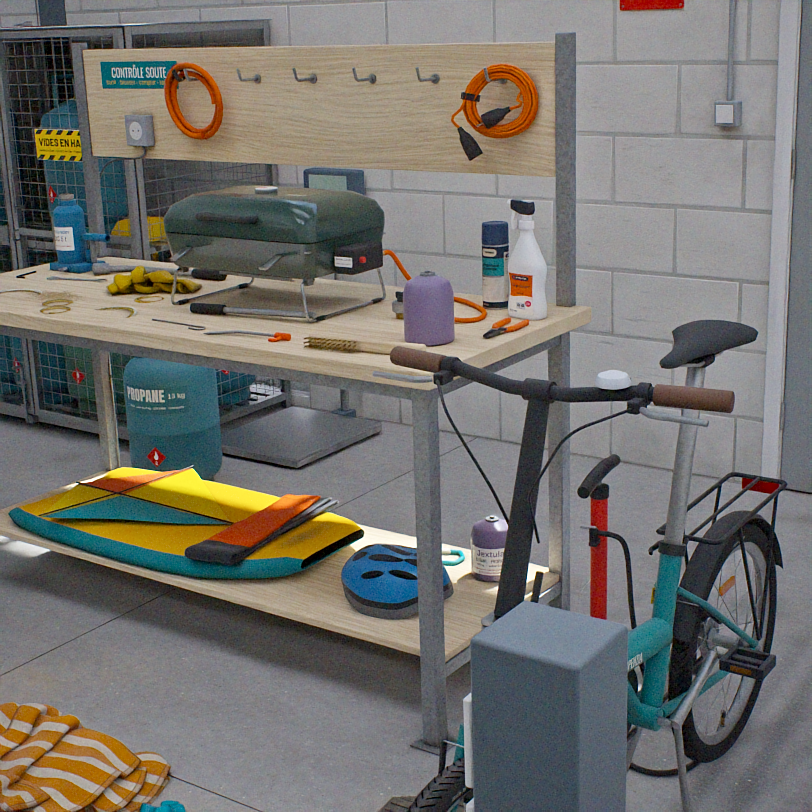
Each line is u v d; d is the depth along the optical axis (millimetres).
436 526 2823
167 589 3825
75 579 3916
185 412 4417
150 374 4382
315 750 2964
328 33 5013
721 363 4439
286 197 3142
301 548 3352
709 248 4364
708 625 2802
